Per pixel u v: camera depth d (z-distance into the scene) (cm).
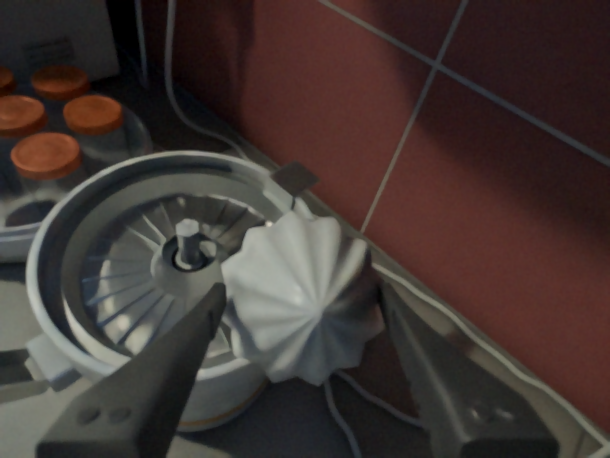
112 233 26.2
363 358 39.6
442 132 35.0
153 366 9.6
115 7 65.5
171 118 58.4
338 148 45.2
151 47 63.7
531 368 41.2
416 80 34.3
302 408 35.5
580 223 30.6
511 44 27.9
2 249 35.8
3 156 44.0
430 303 44.9
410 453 34.7
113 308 22.9
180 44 57.4
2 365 20.1
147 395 8.5
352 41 36.9
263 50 45.9
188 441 32.3
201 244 25.8
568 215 30.9
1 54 48.0
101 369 18.3
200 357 11.8
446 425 8.2
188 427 30.6
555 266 33.8
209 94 58.5
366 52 36.4
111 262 24.8
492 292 39.9
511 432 7.6
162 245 24.4
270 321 13.0
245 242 16.7
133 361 9.8
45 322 19.1
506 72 29.0
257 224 28.8
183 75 61.0
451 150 35.3
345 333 13.1
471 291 41.8
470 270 40.5
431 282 45.3
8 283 38.1
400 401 37.5
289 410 35.2
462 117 33.1
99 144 47.8
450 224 39.4
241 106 54.4
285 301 12.6
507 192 33.5
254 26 45.0
